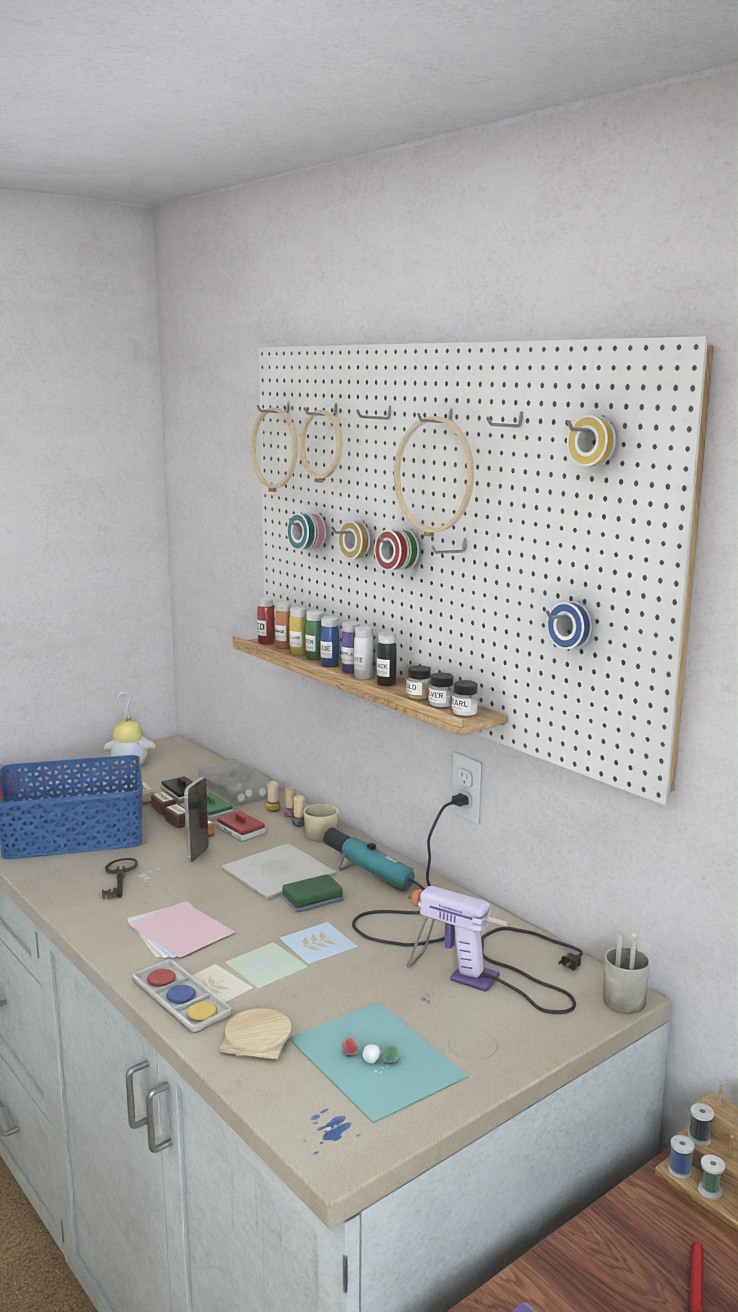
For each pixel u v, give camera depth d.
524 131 1.486
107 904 1.769
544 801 1.669
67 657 2.417
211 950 1.630
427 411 1.681
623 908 1.575
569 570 1.503
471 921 1.520
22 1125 2.140
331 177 1.830
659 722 1.422
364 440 1.818
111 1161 1.749
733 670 1.362
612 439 1.387
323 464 1.921
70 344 2.269
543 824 1.679
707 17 1.074
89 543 2.393
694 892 1.468
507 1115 1.310
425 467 1.707
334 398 1.864
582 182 1.423
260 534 2.193
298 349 1.924
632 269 1.383
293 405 1.965
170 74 1.293
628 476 1.397
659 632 1.399
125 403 2.377
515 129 1.498
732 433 1.309
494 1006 1.491
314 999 1.505
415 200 1.678
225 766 2.389
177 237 2.261
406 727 1.914
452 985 1.541
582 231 1.436
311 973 1.570
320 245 1.884
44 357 2.240
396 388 1.731
